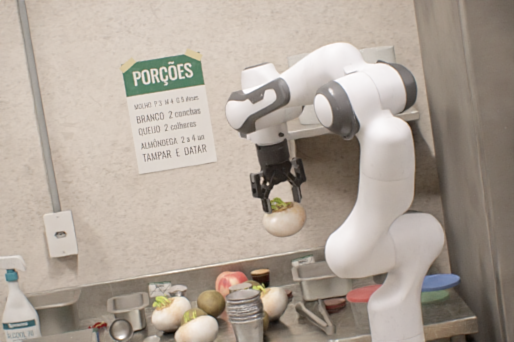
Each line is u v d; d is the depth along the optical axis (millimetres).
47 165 3976
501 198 3323
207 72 3982
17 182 4001
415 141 4037
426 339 3470
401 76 3023
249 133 3352
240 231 4051
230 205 4039
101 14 3945
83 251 4039
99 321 3980
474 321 3469
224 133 4009
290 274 4050
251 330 3477
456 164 3673
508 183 3319
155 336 3688
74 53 3957
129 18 3950
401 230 3110
